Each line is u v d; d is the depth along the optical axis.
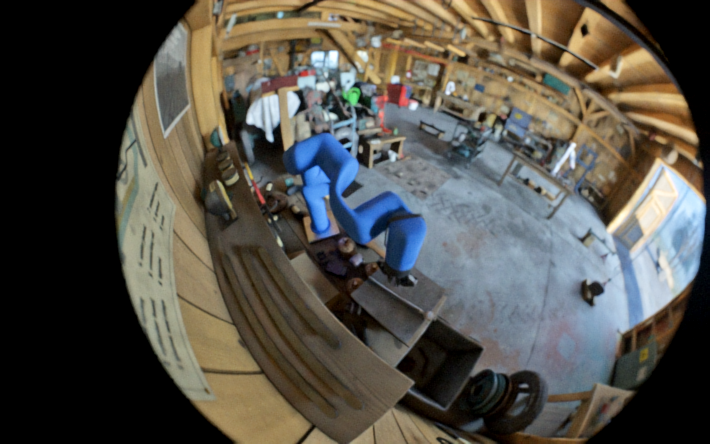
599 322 1.375
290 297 0.302
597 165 3.970
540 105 4.547
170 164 0.157
